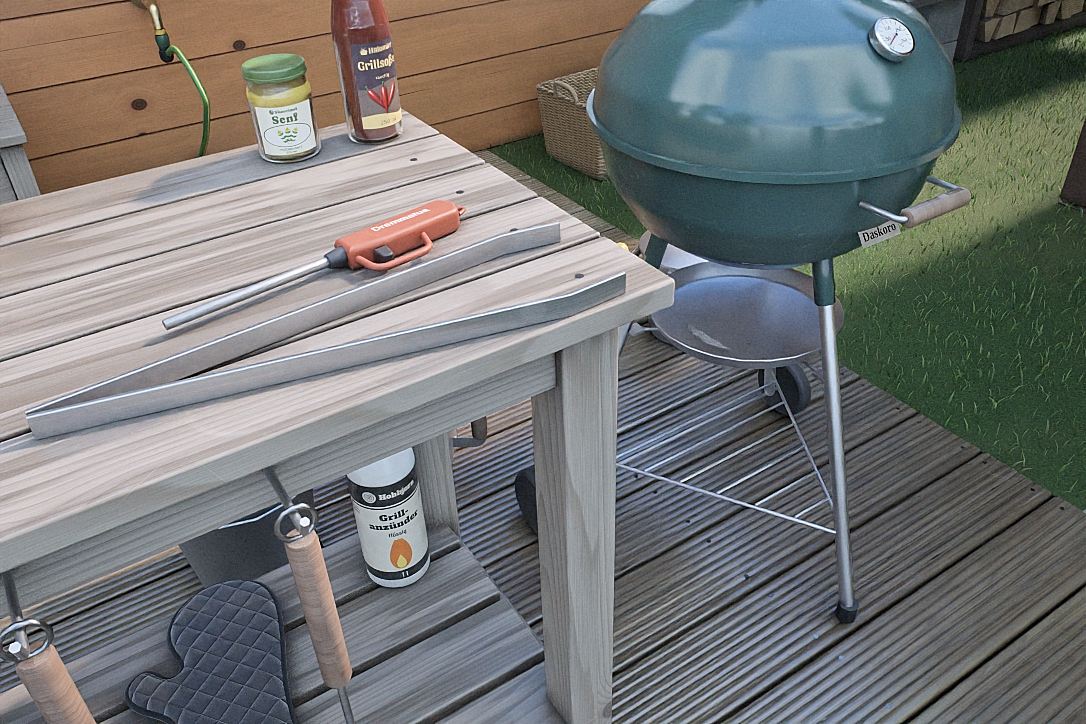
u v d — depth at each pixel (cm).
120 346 62.9
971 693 131.9
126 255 74.2
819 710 130.5
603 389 74.1
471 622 111.3
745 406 189.4
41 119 232.7
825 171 101.2
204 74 249.5
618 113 111.1
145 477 51.5
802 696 132.4
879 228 111.9
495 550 158.2
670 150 105.7
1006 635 140.0
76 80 232.9
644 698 133.1
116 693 104.6
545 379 71.1
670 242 119.8
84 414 54.8
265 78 84.1
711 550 156.5
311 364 58.7
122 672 107.0
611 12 313.7
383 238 70.8
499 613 112.2
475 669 105.6
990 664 135.8
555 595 88.9
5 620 149.2
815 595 147.8
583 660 92.8
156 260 73.3
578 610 87.8
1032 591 147.0
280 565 146.8
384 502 106.9
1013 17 371.9
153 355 61.9
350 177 85.8
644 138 107.9
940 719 128.7
